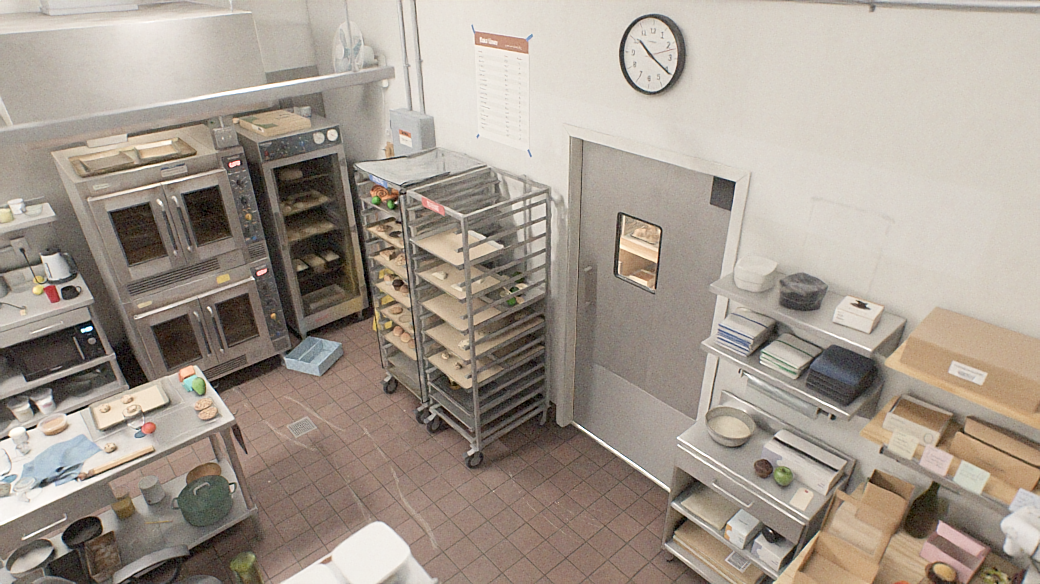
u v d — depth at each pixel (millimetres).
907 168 2097
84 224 4039
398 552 1733
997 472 2025
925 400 2322
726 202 2740
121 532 3287
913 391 2344
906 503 2291
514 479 3862
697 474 2847
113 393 4502
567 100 3181
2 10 3840
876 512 2120
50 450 2864
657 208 3064
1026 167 1857
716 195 2766
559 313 3834
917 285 2202
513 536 3494
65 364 4236
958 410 2245
